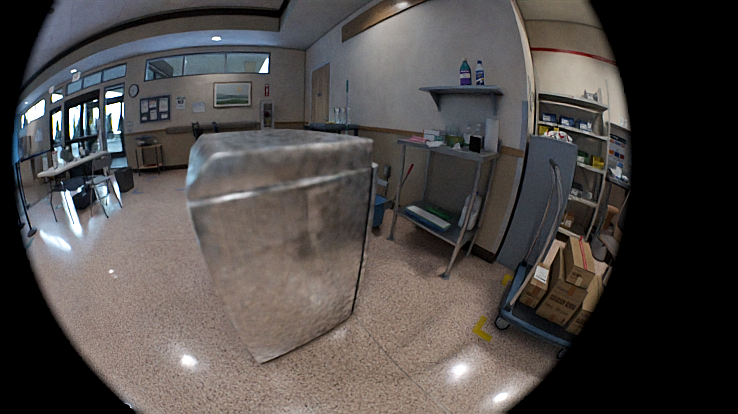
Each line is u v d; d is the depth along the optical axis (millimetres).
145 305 598
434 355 491
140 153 3153
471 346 445
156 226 1476
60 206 836
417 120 1790
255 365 504
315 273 582
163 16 2102
